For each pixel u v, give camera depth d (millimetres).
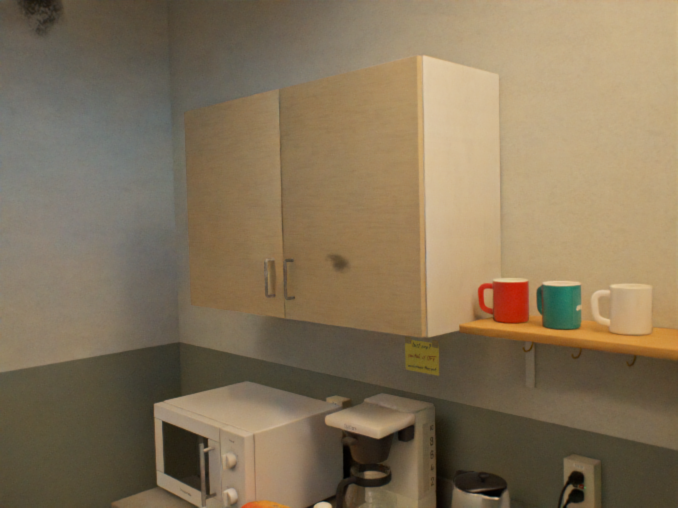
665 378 1407
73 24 2452
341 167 1597
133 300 2645
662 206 1393
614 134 1456
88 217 2507
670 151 1376
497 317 1518
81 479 2508
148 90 2673
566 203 1543
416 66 1421
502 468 1705
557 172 1555
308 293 1706
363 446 1632
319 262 1671
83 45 2480
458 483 1474
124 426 2628
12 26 2301
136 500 1944
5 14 2284
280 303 1789
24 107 2335
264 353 2387
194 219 2067
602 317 1497
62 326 2445
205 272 2039
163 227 2733
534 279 1612
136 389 2661
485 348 1722
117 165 2585
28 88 2343
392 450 1742
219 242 1977
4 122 2289
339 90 1588
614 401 1488
